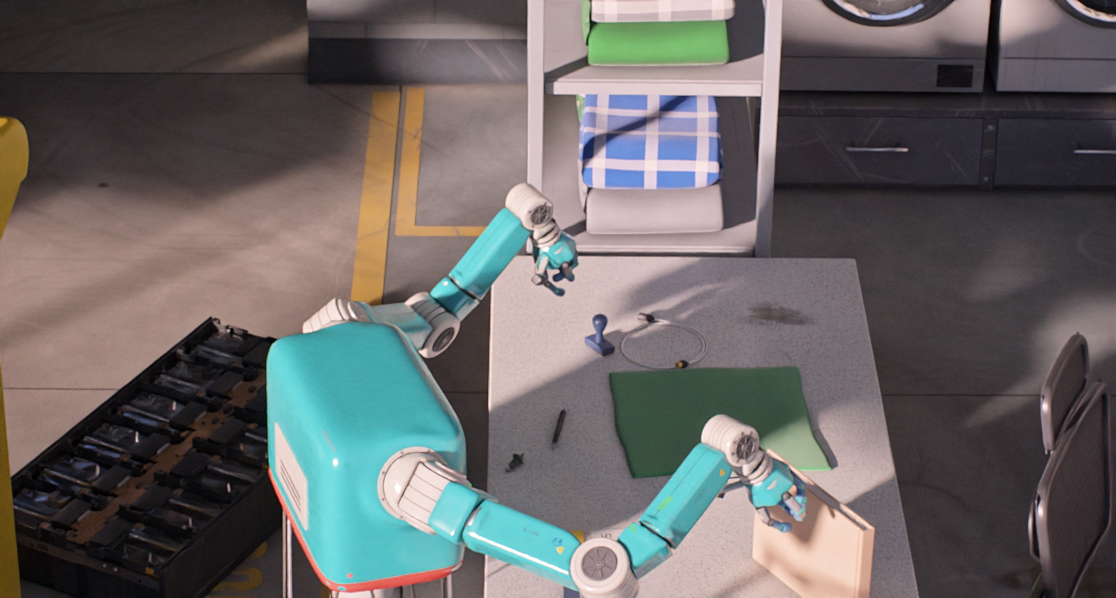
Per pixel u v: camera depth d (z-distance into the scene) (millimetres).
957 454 7127
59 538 6510
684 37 6049
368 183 8298
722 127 6699
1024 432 7215
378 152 8463
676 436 5531
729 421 4711
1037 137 8217
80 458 6807
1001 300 7775
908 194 8285
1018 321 7681
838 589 4994
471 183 8306
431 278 7837
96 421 6946
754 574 5155
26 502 6647
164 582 6406
